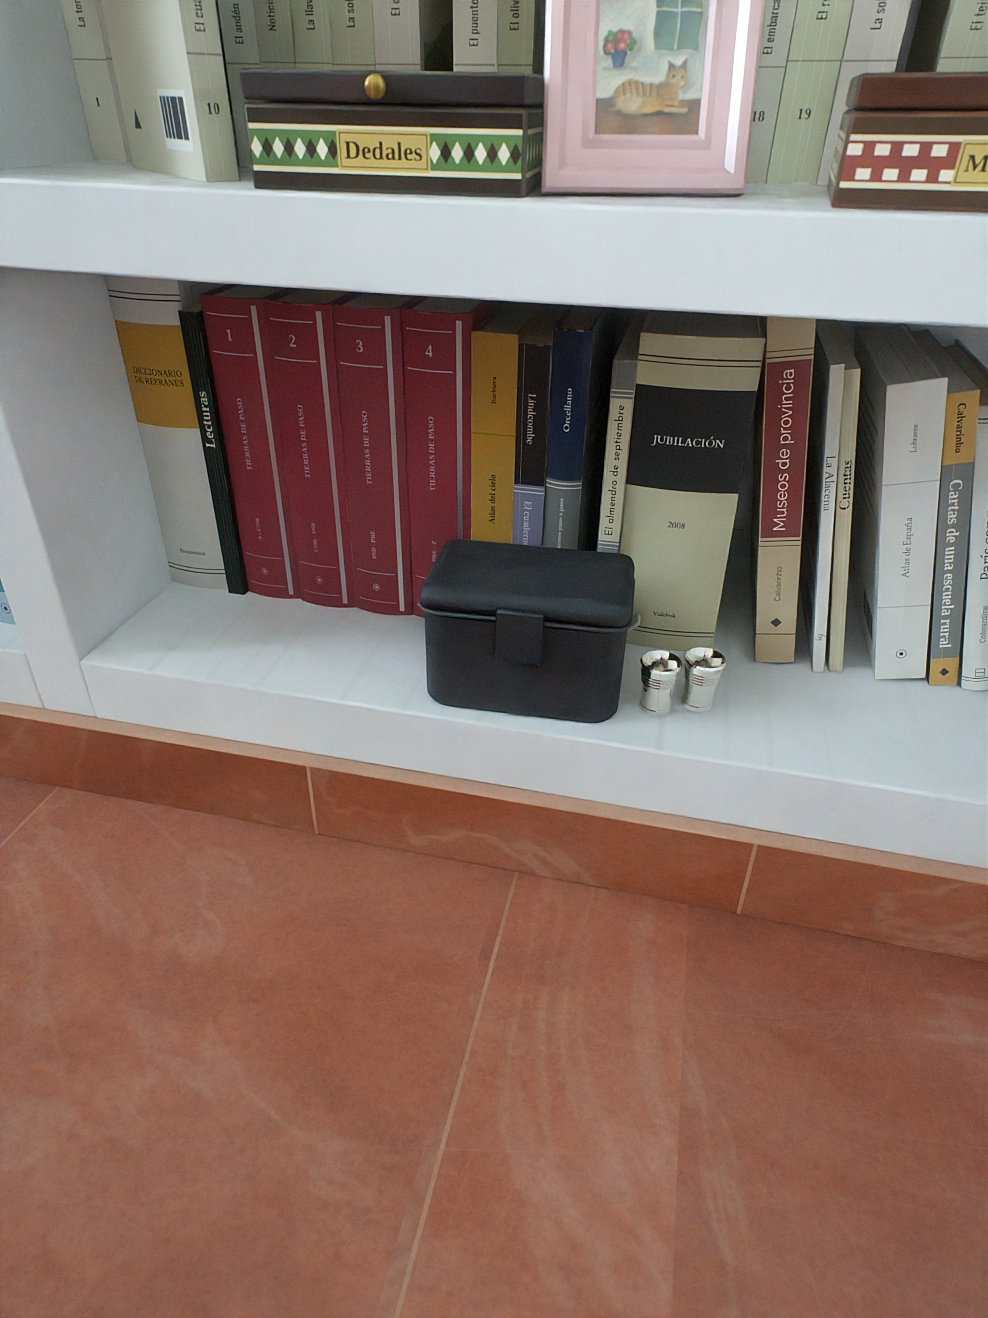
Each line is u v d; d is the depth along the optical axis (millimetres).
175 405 669
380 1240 445
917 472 564
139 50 488
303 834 686
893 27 469
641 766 586
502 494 642
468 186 433
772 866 591
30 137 549
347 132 430
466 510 658
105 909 621
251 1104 503
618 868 626
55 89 564
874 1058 532
